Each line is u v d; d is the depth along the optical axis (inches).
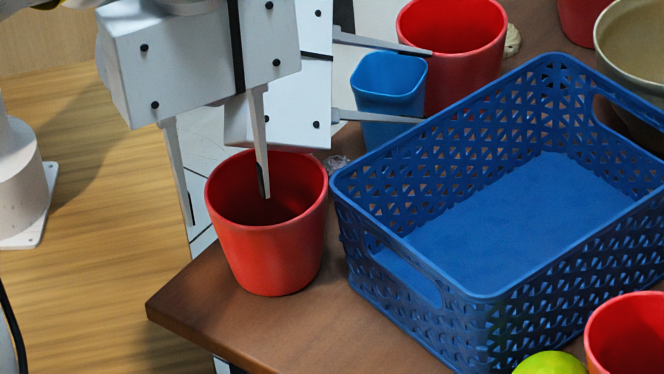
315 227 54.73
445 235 57.75
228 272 57.51
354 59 99.41
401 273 56.46
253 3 45.64
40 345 60.57
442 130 56.60
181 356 59.60
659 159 56.43
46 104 71.75
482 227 57.92
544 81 58.87
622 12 61.27
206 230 102.78
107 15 44.93
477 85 61.25
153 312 56.58
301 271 55.69
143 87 45.59
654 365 51.30
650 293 49.95
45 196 66.00
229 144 53.97
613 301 49.81
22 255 64.40
